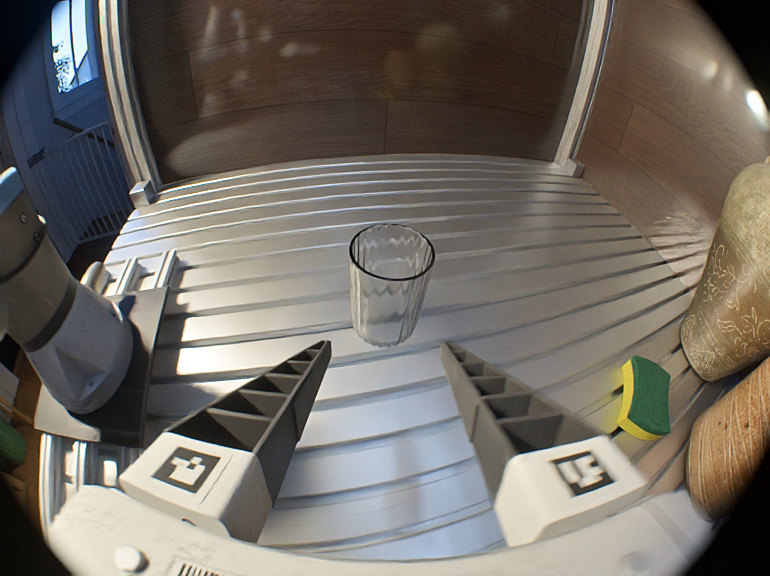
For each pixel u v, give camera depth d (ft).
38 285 0.382
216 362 0.839
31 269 0.356
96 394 0.555
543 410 0.275
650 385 0.720
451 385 0.412
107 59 0.809
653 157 1.325
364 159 1.850
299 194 1.515
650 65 1.036
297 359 0.437
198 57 1.136
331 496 0.640
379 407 0.790
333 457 0.684
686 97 0.875
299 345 0.911
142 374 0.683
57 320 0.451
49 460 0.396
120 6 0.627
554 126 1.958
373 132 1.788
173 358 0.825
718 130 0.731
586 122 1.817
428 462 0.685
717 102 0.650
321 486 0.627
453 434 0.740
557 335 0.981
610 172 1.755
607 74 1.444
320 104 1.572
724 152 0.742
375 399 0.845
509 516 0.170
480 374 0.404
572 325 1.014
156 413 0.690
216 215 1.370
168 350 0.842
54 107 2.898
